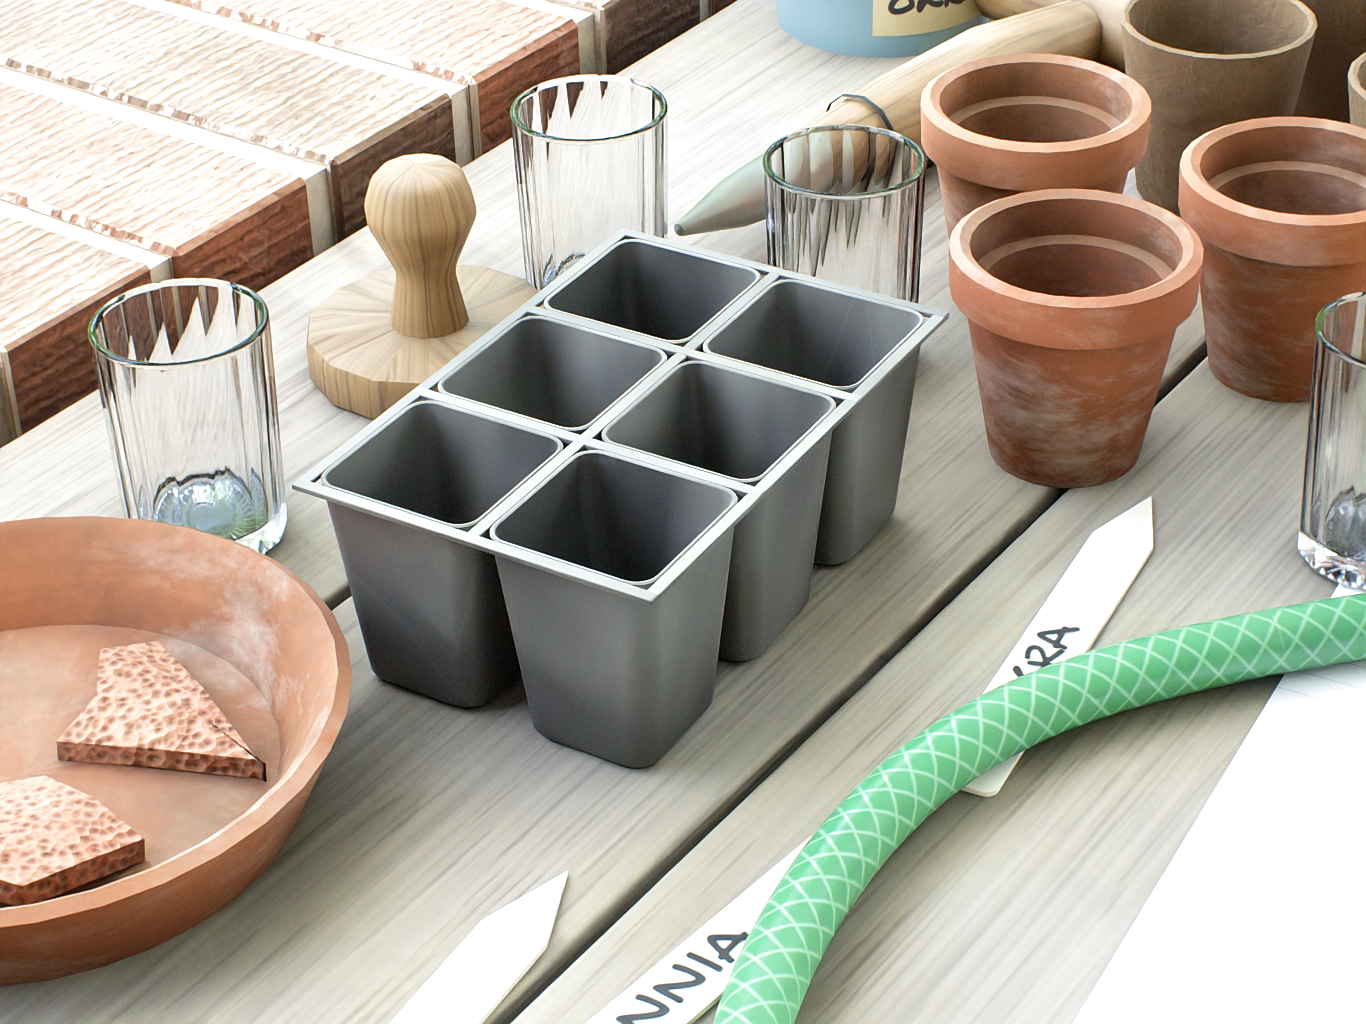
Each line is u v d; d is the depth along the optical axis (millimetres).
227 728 627
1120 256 731
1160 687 638
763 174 827
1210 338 764
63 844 589
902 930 586
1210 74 813
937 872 601
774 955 555
